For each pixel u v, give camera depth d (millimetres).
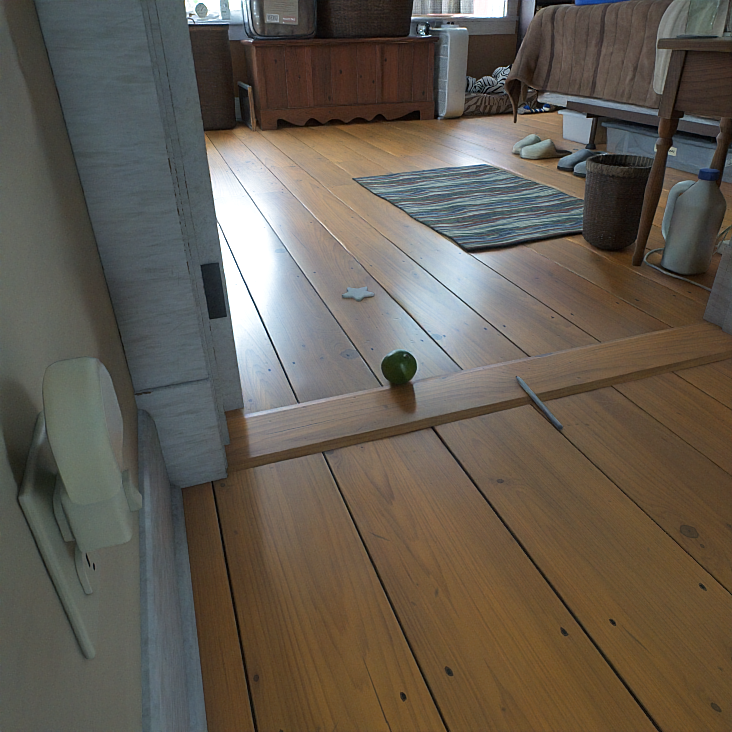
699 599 672
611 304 1373
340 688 587
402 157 2911
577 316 1320
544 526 772
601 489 831
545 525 773
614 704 571
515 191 2277
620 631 638
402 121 3977
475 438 937
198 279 782
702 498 814
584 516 786
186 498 828
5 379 261
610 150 2994
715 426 957
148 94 603
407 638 637
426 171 2589
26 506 248
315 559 729
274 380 1099
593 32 2679
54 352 363
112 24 565
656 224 1903
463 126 3752
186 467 828
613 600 672
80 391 252
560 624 647
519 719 560
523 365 1124
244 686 591
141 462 663
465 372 1106
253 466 884
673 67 1344
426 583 697
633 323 1286
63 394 250
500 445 921
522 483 844
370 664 609
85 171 617
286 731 552
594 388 1058
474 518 788
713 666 602
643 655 613
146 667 451
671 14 2222
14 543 234
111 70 583
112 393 290
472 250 1698
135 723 393
